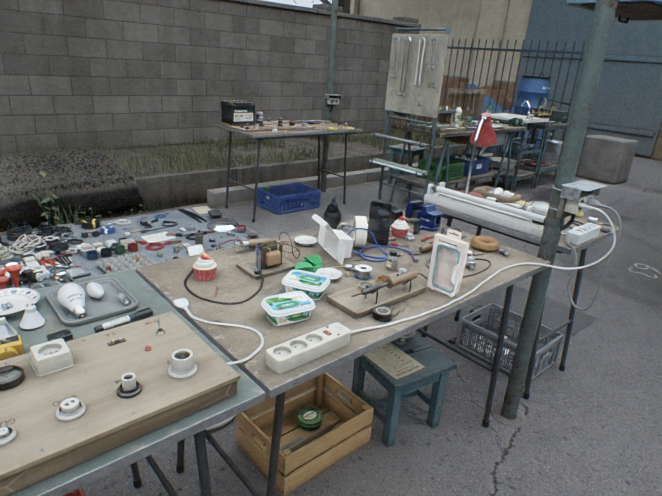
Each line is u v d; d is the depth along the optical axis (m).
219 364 0.954
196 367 0.931
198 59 6.148
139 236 3.673
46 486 0.723
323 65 7.456
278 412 1.147
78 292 1.181
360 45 7.816
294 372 1.022
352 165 6.426
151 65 5.796
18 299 1.215
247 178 5.407
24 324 1.098
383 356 1.873
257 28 6.549
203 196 5.115
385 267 1.573
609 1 1.483
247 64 6.614
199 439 0.968
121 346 0.988
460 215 2.168
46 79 5.141
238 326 1.172
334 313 1.268
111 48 5.458
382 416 1.850
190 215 4.204
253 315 1.231
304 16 6.972
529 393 2.157
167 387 0.880
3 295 1.212
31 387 0.855
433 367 1.828
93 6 5.220
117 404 0.830
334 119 7.931
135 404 0.833
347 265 1.529
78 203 4.065
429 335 2.093
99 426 0.780
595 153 6.714
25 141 5.187
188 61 6.072
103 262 3.139
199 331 1.176
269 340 1.129
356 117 8.239
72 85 5.317
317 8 7.242
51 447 0.733
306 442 1.802
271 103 7.052
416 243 1.802
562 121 6.075
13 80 4.957
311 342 1.090
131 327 1.057
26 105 5.095
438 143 7.810
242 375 1.000
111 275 1.387
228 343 1.106
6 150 4.976
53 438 0.750
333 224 1.762
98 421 0.790
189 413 0.878
